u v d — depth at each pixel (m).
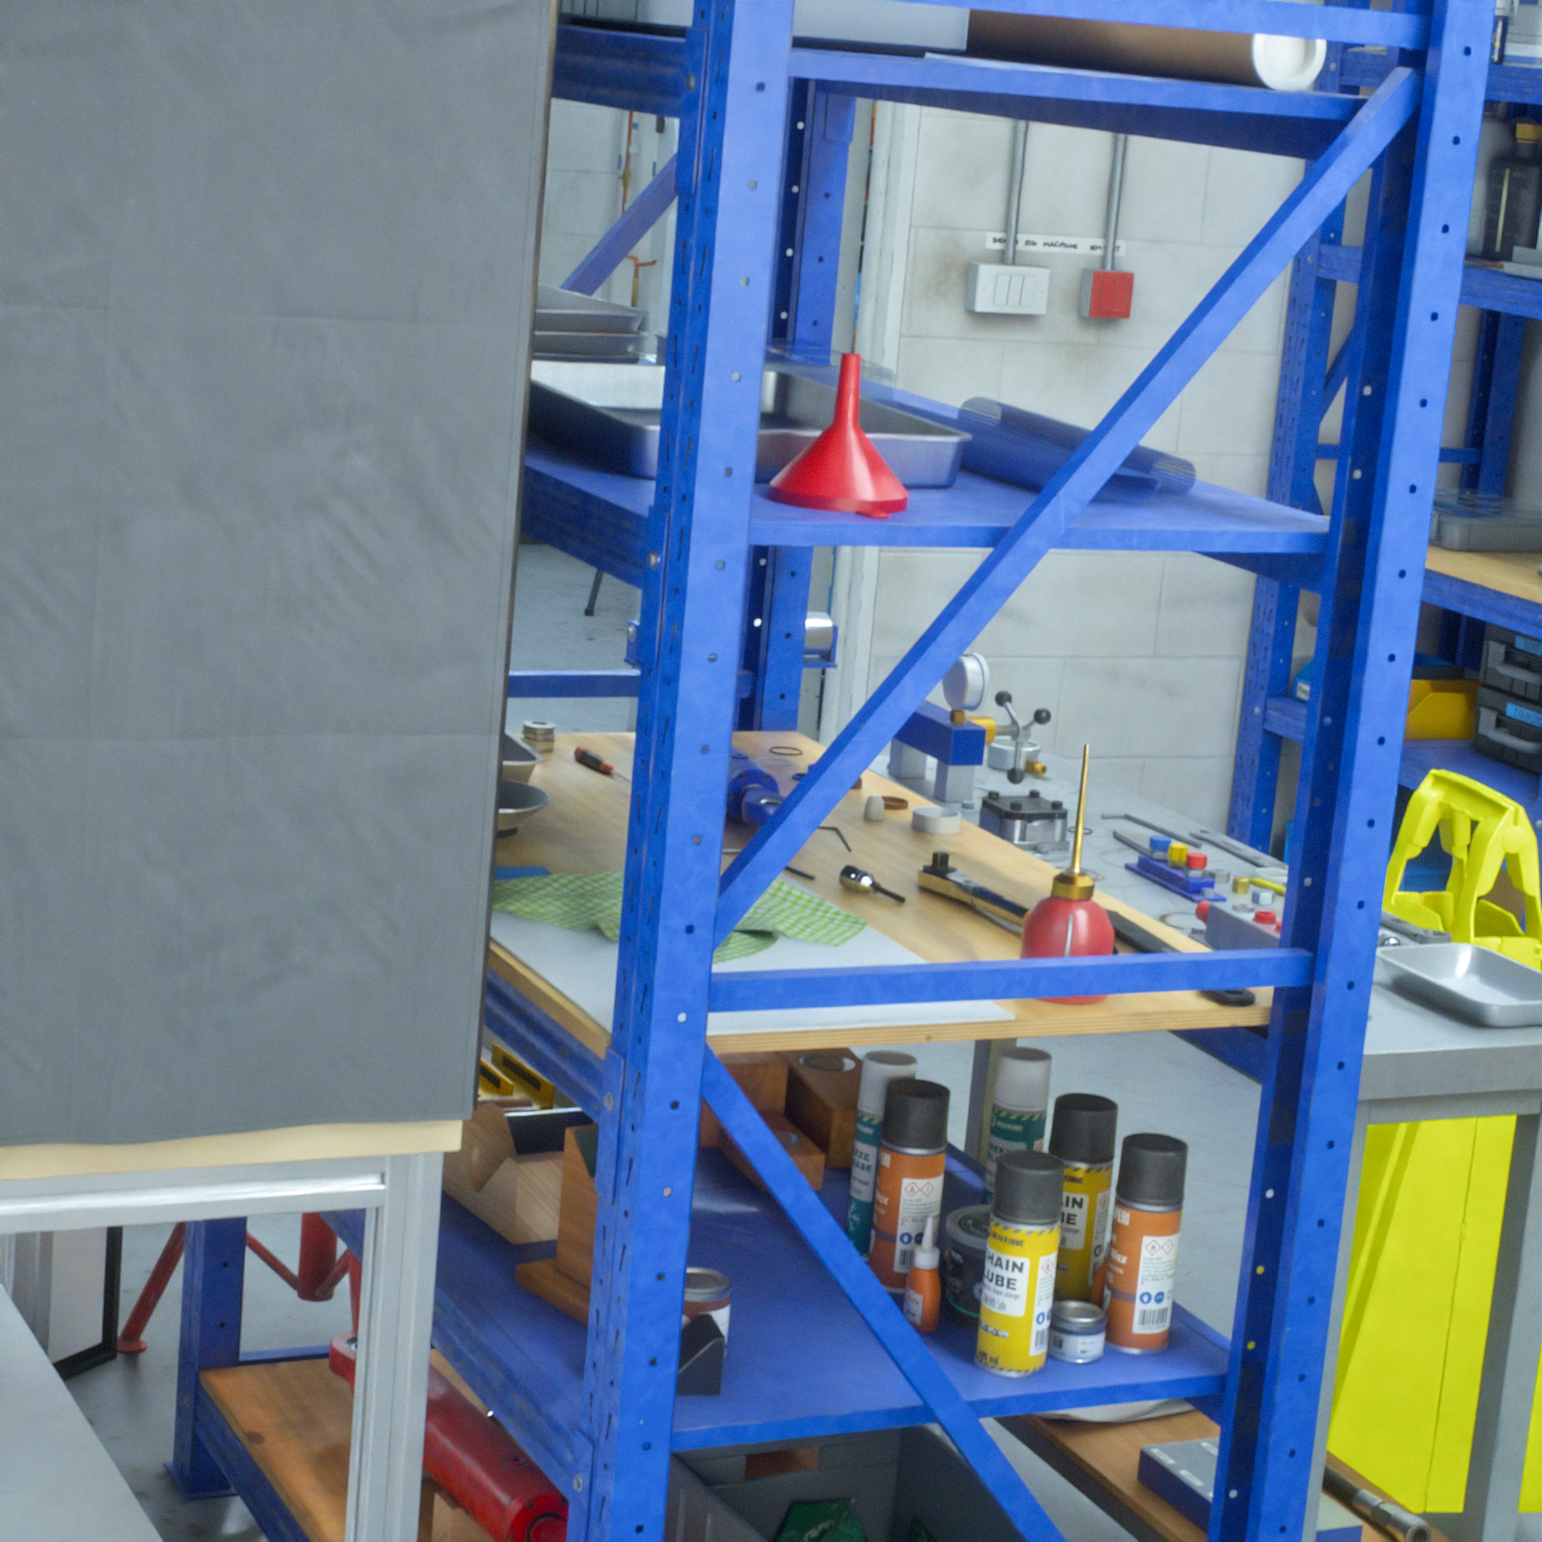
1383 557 3.024
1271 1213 3.235
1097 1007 3.128
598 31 2.957
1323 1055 3.118
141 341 2.552
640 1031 2.846
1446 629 6.990
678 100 2.764
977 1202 3.669
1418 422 3.008
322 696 2.687
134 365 2.554
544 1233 3.444
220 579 2.623
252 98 2.554
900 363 6.374
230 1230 4.042
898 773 4.148
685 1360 3.093
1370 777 3.071
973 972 2.977
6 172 2.494
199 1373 4.063
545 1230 3.444
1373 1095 3.216
